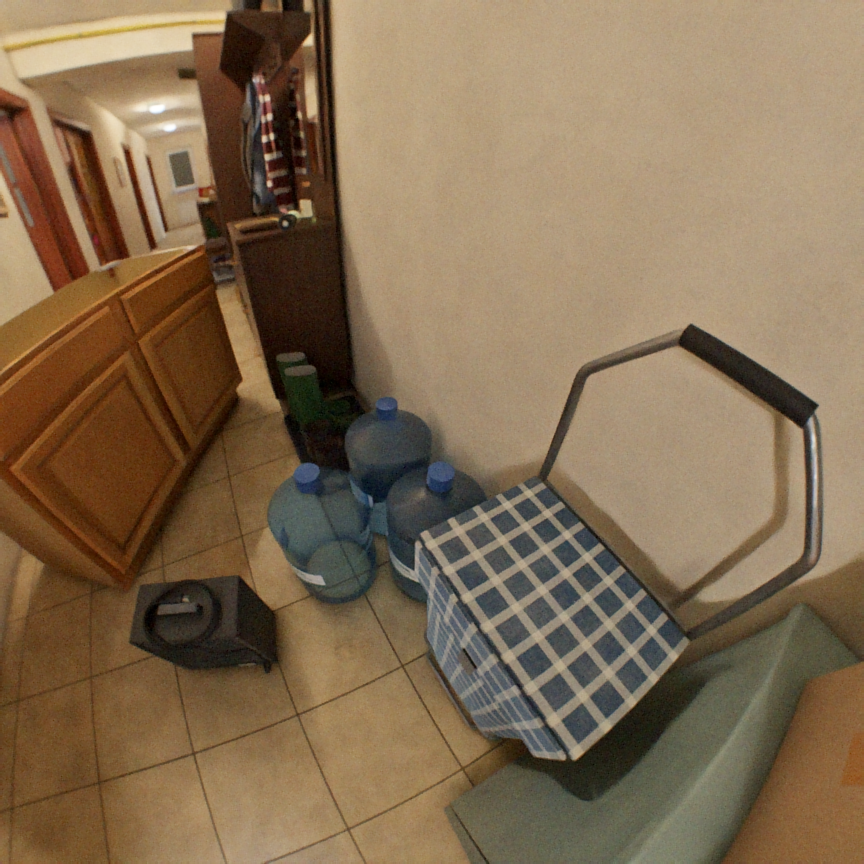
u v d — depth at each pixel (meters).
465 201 0.623
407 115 0.645
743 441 0.335
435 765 0.707
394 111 0.676
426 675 0.883
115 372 0.860
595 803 0.267
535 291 0.570
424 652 0.932
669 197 0.307
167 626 0.670
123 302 0.856
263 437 1.573
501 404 0.783
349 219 1.162
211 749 0.688
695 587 0.447
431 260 0.815
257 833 0.553
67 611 0.896
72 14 1.059
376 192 0.917
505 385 0.746
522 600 0.413
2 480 0.542
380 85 0.670
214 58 1.386
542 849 0.237
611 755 0.362
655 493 0.484
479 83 0.446
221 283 3.168
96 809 0.507
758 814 0.140
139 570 1.054
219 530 1.205
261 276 1.226
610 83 0.287
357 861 0.528
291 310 1.384
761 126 0.188
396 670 0.893
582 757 0.425
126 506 0.935
